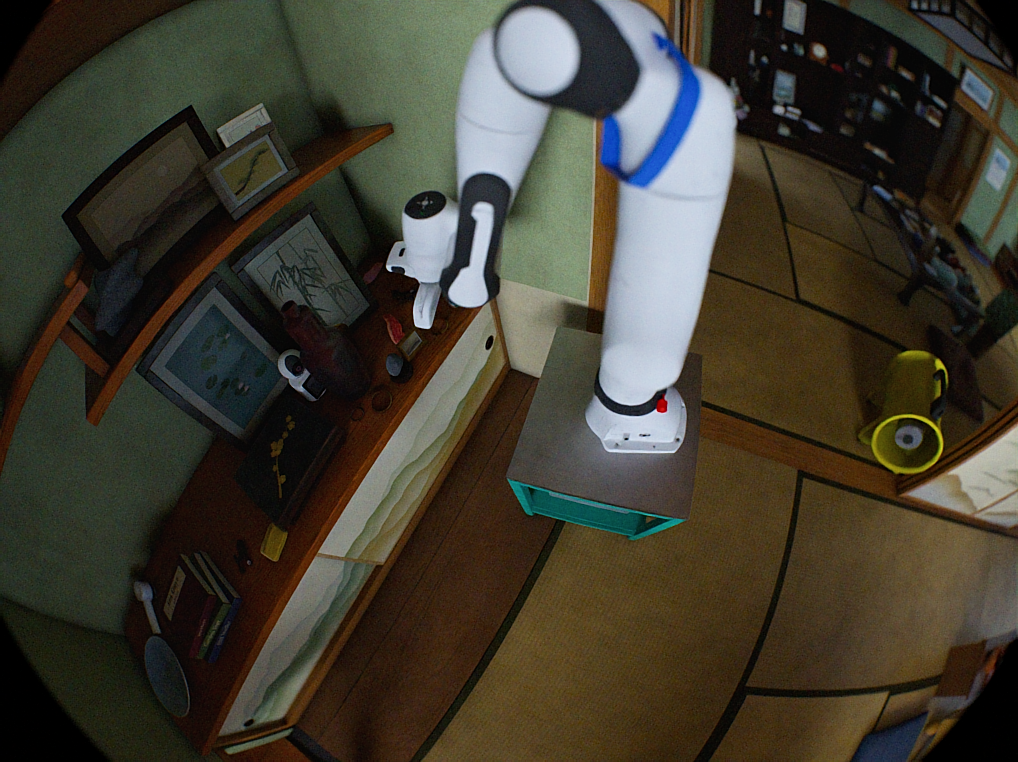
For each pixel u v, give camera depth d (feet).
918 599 1.460
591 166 1.975
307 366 2.178
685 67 0.590
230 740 0.899
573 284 2.922
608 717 2.017
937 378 2.157
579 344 2.695
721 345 4.532
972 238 4.989
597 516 3.001
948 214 7.125
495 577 3.142
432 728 2.043
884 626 1.542
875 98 5.883
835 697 1.247
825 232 6.014
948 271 3.229
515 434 4.139
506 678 2.435
